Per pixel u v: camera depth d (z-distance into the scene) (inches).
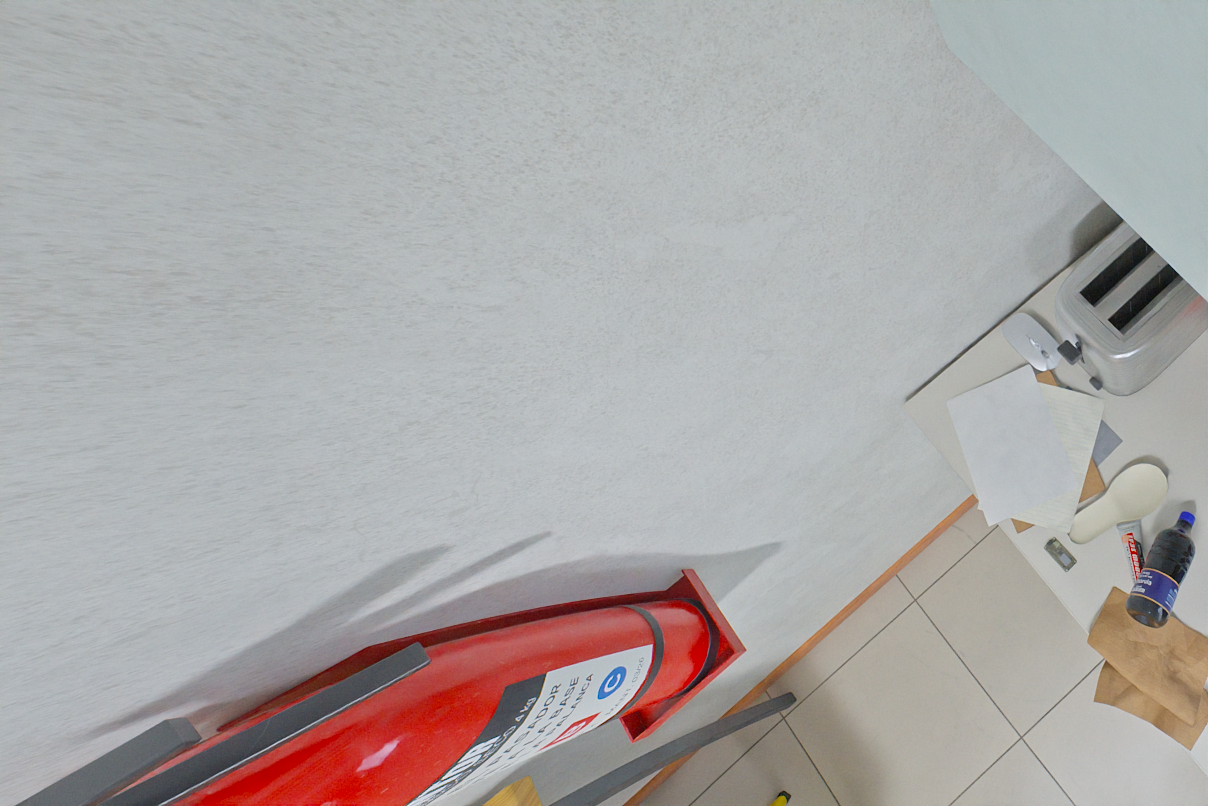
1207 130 13.20
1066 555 40.51
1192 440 42.19
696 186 21.54
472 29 15.65
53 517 20.30
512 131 17.14
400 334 19.50
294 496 22.06
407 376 20.49
